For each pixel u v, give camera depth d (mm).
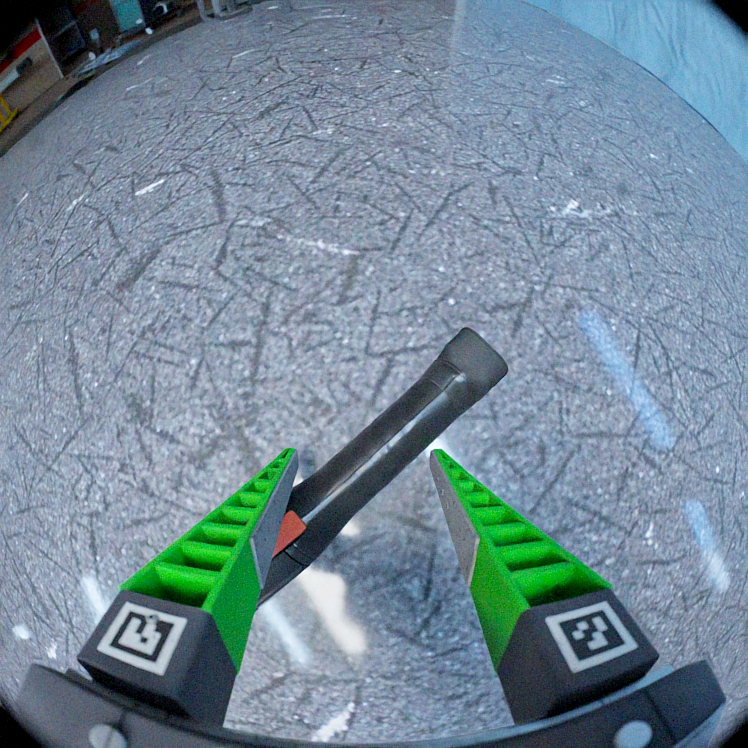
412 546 160
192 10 2545
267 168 229
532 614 55
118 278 203
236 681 134
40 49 1548
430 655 142
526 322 193
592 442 174
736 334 196
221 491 166
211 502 164
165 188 228
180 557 74
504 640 61
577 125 260
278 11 379
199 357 186
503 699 132
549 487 167
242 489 110
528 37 344
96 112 297
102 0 2429
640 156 253
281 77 278
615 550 156
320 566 156
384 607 150
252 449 172
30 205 243
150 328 192
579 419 177
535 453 172
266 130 245
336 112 251
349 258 204
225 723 123
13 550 142
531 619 54
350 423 177
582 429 176
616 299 200
